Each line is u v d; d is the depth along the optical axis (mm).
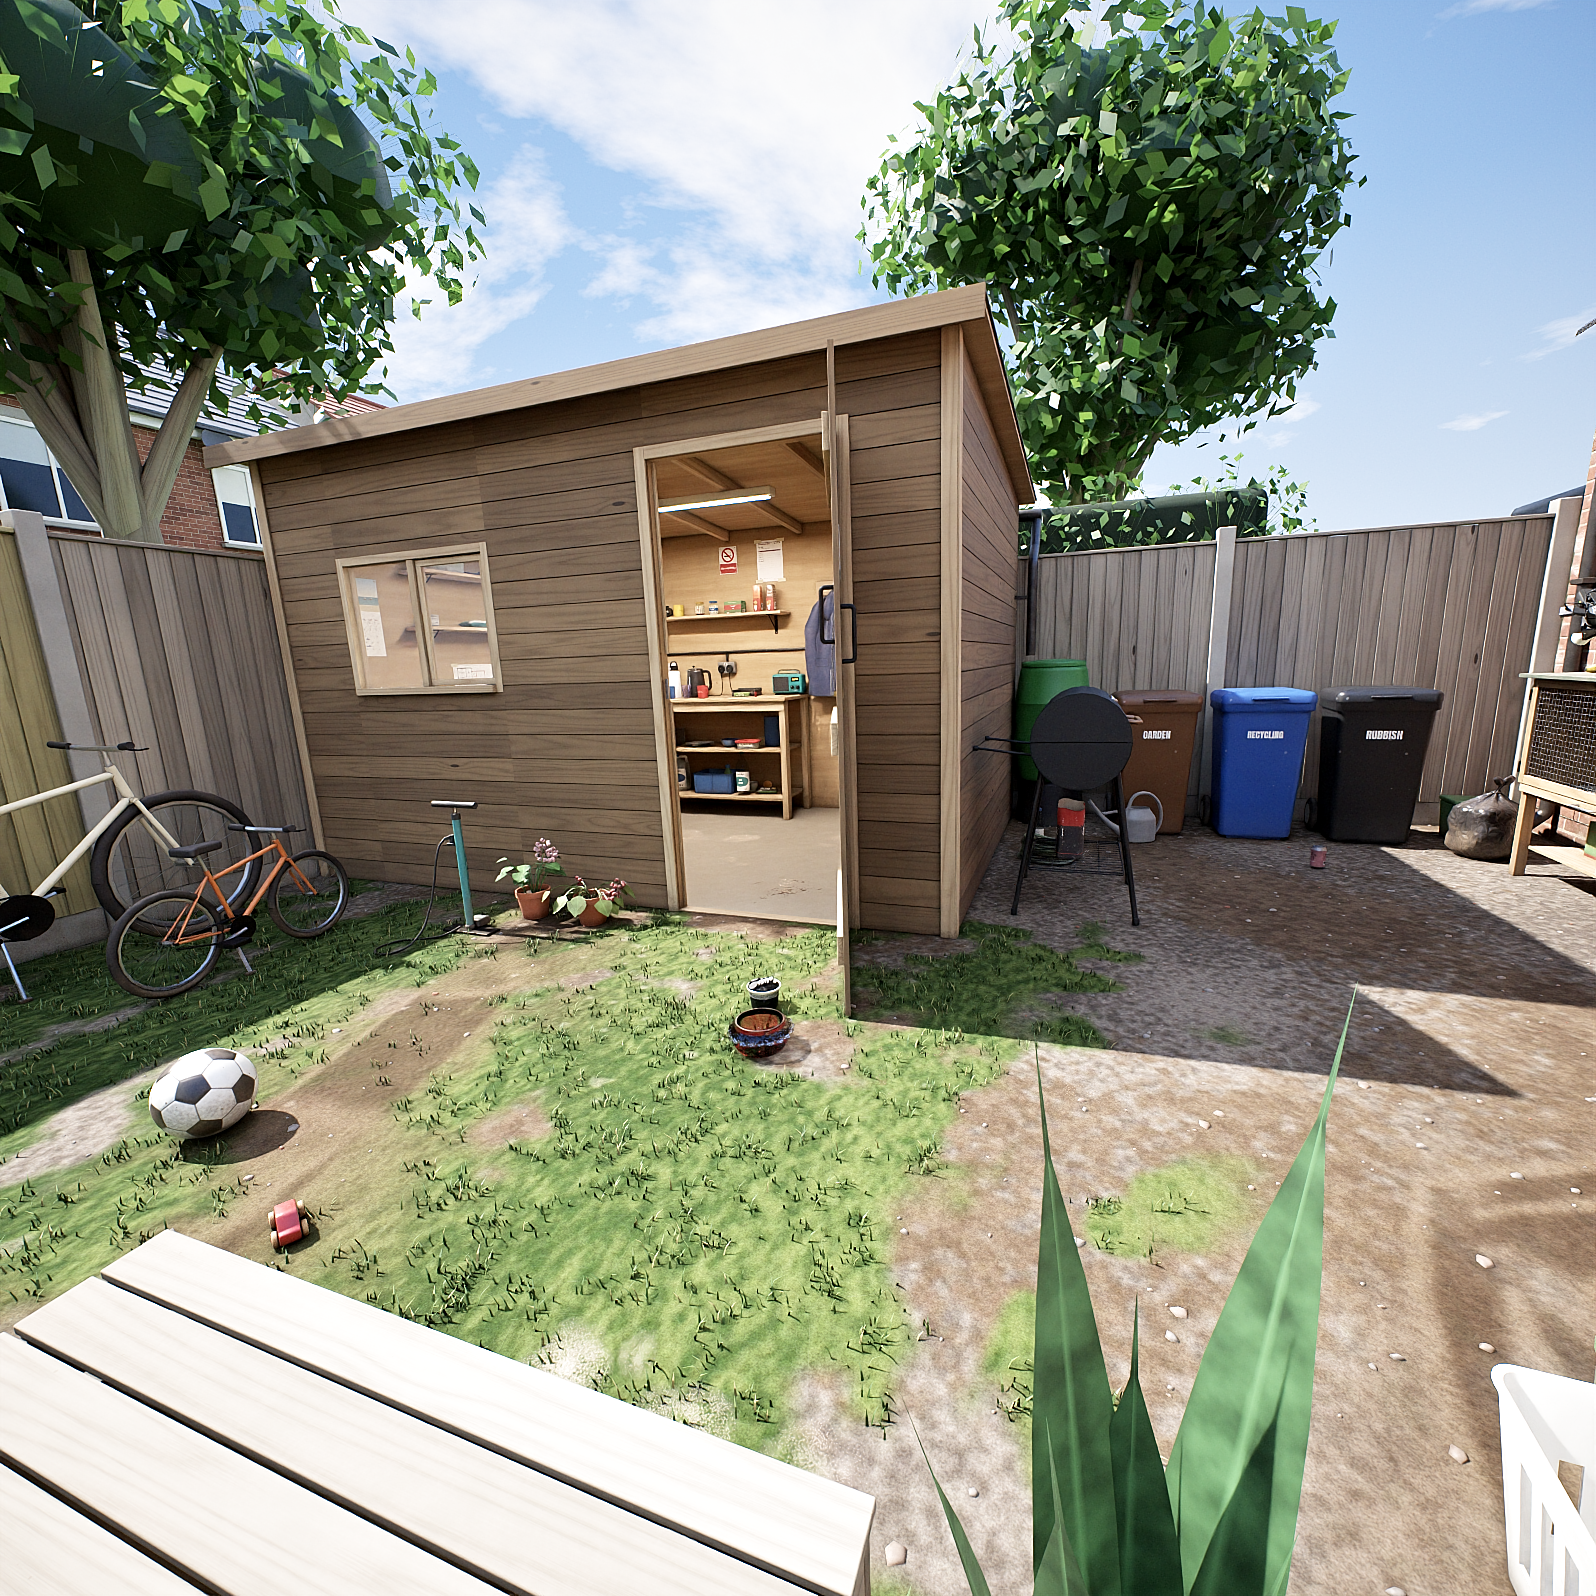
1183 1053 2098
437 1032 2380
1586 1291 1293
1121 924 3102
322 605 3886
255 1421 891
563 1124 1874
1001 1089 1957
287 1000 2658
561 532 3286
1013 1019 2329
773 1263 1417
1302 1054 2071
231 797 3858
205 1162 1776
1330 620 4519
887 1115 1863
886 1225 1502
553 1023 2412
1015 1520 982
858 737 2992
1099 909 3291
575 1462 832
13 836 3077
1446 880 3515
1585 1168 1590
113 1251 1507
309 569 3866
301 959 3043
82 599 3254
